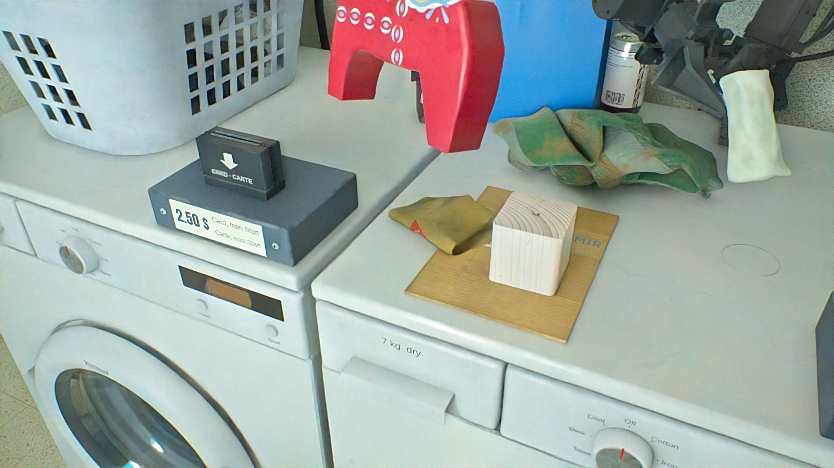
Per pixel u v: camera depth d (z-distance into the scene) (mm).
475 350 608
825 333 560
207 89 937
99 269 847
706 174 763
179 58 862
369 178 852
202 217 712
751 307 631
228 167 706
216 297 755
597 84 961
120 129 875
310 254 709
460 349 620
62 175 863
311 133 969
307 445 844
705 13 701
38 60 838
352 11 393
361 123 998
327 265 728
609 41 938
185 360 876
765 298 642
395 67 1208
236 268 712
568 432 604
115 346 898
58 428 1101
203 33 918
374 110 1040
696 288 656
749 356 575
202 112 947
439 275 670
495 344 593
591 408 575
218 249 718
